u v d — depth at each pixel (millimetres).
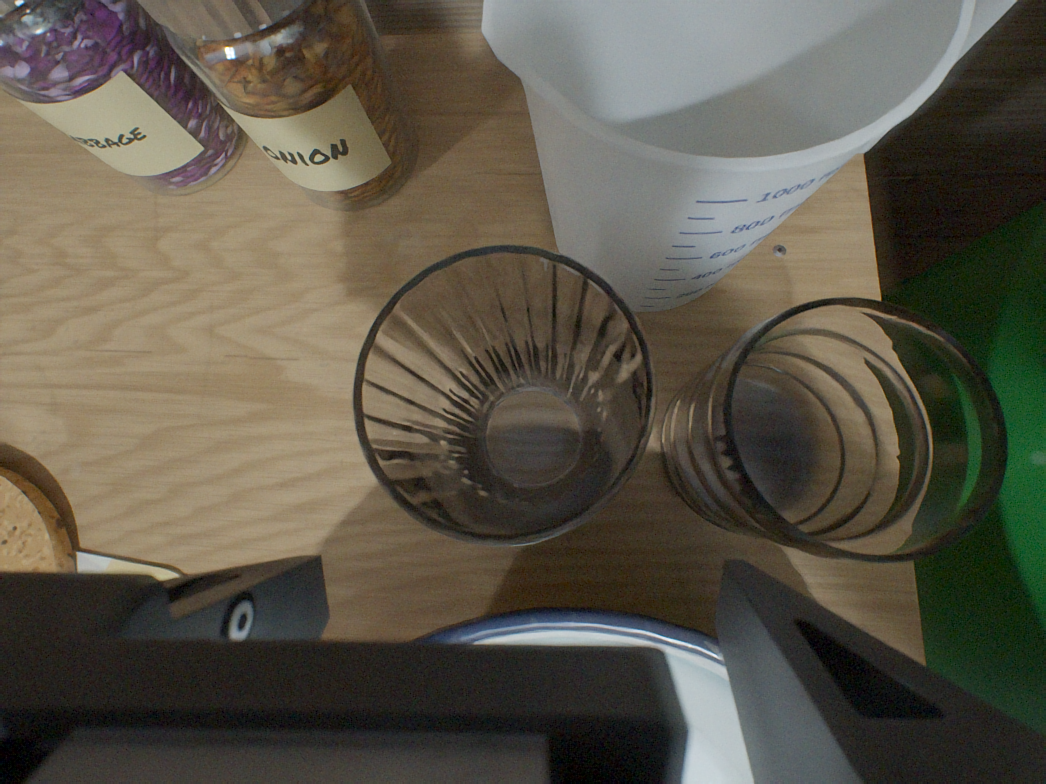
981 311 305
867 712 75
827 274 253
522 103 292
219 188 296
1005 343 270
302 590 91
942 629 327
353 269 276
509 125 289
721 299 254
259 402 262
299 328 270
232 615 69
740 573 94
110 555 250
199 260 285
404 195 284
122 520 254
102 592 53
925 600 334
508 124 289
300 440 255
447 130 292
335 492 248
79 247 294
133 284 285
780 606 85
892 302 447
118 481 259
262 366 267
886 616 215
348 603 235
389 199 284
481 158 285
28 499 245
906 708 70
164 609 56
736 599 92
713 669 146
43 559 238
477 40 305
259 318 273
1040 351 254
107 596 52
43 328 283
